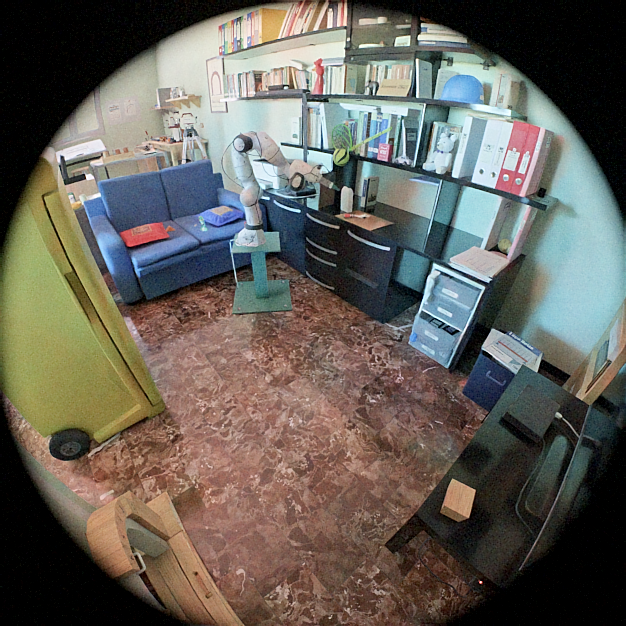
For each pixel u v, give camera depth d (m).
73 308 0.962
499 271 1.403
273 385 1.667
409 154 1.749
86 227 2.394
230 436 1.410
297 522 1.118
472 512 0.761
